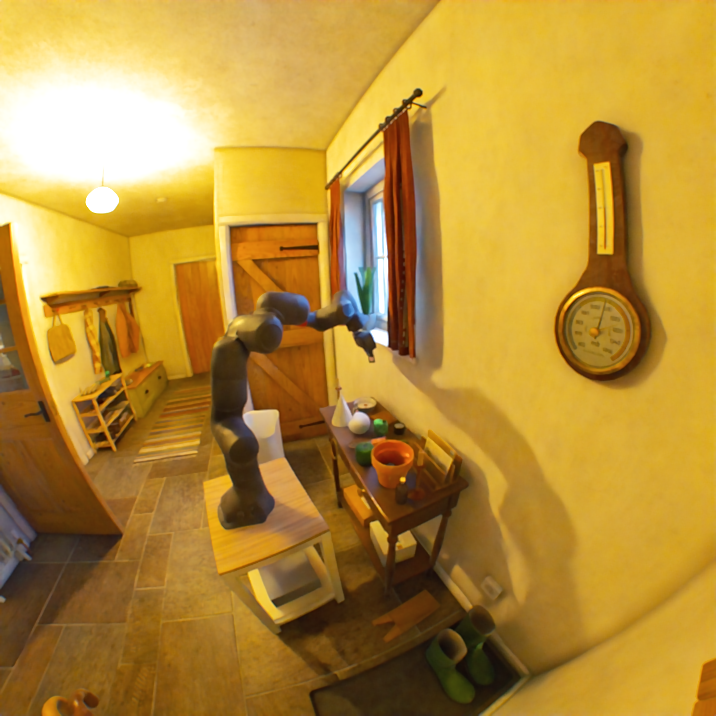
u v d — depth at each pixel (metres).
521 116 0.407
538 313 0.529
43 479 0.784
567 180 0.376
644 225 0.263
